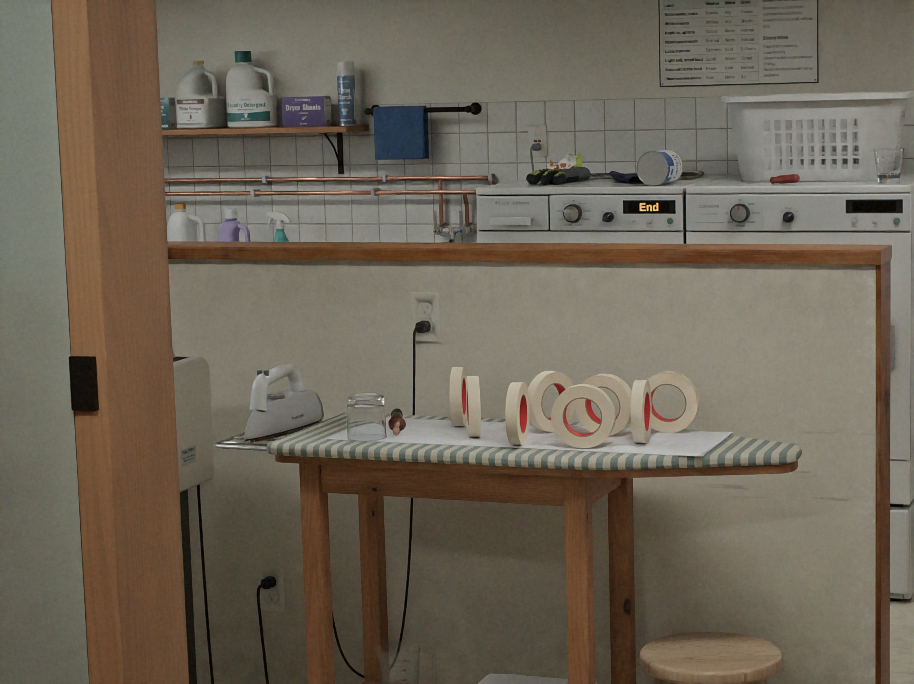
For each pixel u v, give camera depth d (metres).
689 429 4.279
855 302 4.108
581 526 3.901
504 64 7.018
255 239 7.482
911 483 5.919
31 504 2.192
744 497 4.254
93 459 2.154
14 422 2.185
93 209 2.110
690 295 4.237
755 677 3.880
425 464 3.994
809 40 6.606
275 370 4.298
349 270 4.527
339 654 4.675
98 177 2.107
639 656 4.016
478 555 4.506
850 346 4.124
